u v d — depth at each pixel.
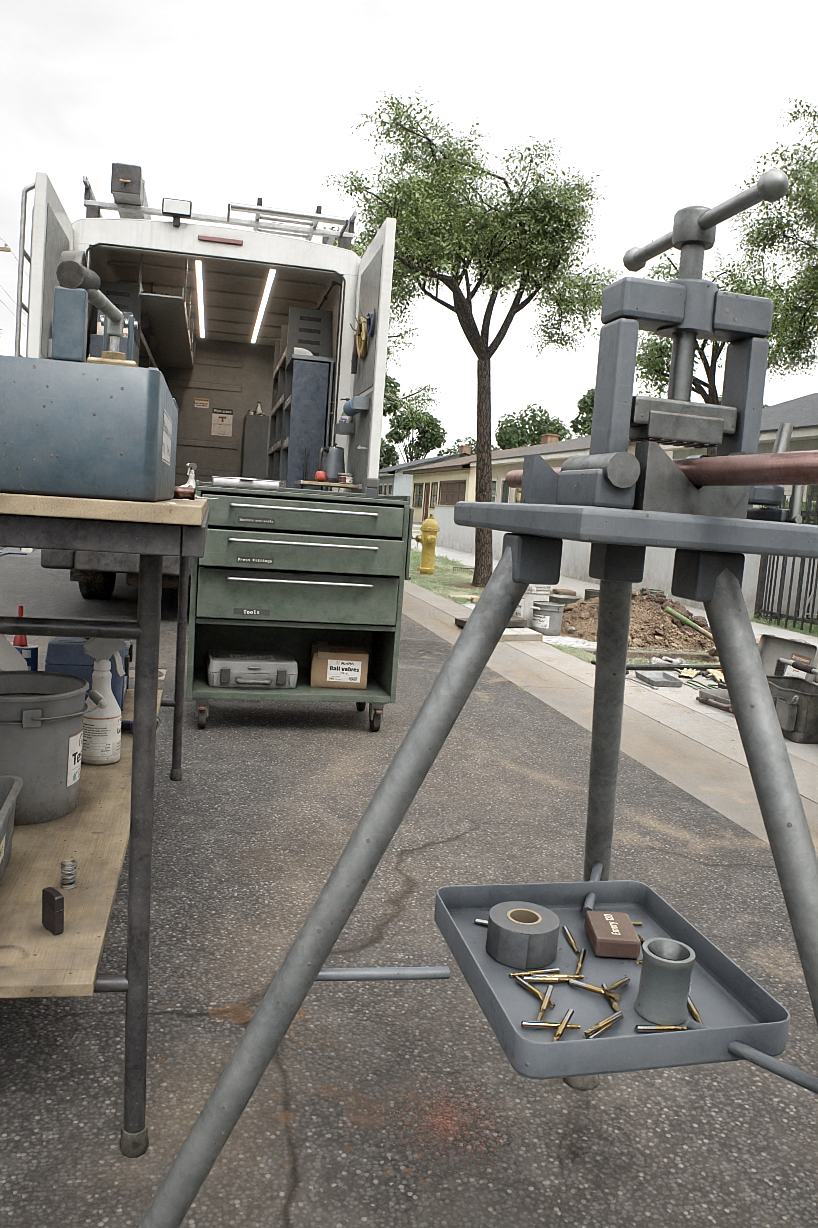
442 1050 1.411
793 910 0.677
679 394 0.707
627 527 0.629
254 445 8.572
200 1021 1.439
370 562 3.189
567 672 5.007
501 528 0.793
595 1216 1.077
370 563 3.190
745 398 0.709
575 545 12.975
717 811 2.726
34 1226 0.993
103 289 5.962
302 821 2.396
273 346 9.189
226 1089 0.788
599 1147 1.205
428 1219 1.057
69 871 1.299
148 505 0.915
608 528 0.626
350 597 3.236
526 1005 0.807
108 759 1.900
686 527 0.639
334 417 5.797
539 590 6.715
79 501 0.900
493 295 9.827
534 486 0.914
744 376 0.710
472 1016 1.516
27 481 0.896
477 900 0.992
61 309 0.881
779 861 0.685
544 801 2.714
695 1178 1.152
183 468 9.149
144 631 1.065
